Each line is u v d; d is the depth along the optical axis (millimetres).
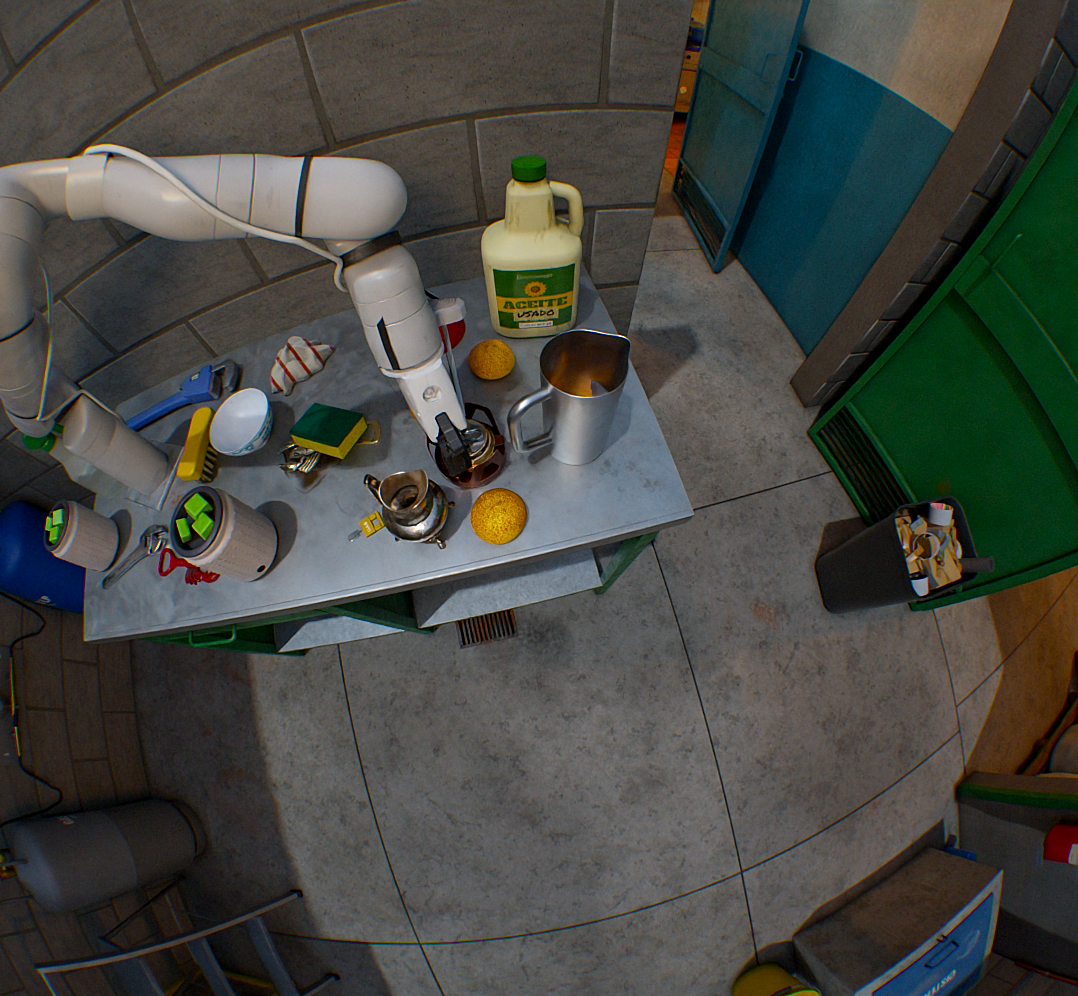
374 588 523
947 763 1048
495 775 1165
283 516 561
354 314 710
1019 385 657
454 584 1222
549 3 294
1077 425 496
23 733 537
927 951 421
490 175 544
